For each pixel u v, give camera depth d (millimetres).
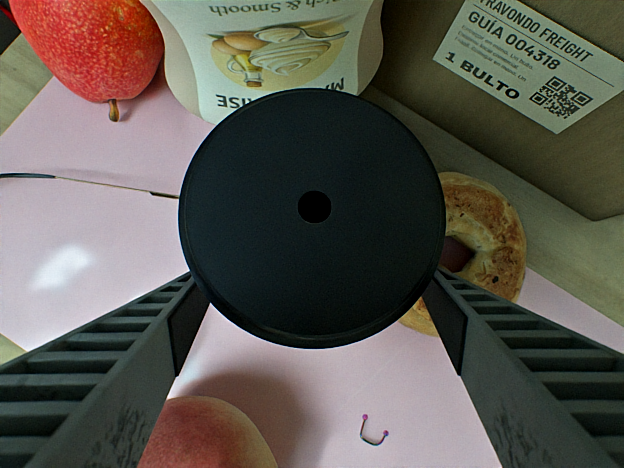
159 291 121
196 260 119
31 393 77
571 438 62
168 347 104
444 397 223
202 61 147
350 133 127
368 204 123
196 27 125
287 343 120
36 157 236
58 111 241
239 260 119
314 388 221
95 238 230
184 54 148
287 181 123
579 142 195
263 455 171
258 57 140
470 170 246
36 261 226
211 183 122
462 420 221
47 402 71
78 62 196
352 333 118
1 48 278
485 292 116
